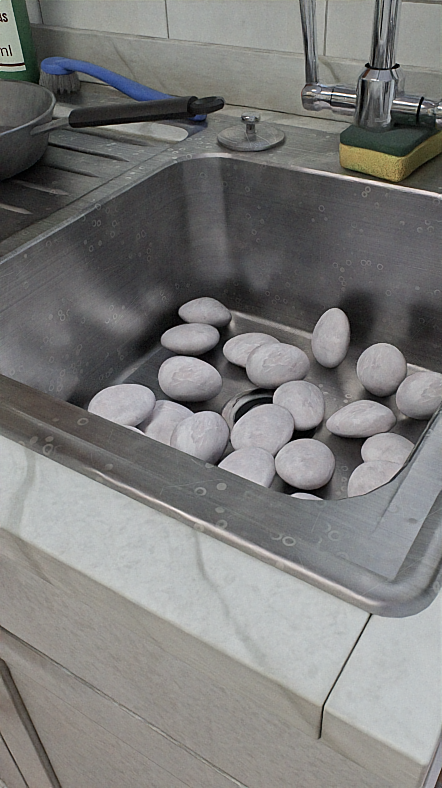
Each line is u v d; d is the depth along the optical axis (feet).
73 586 1.053
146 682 1.353
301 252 2.264
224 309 2.396
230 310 2.538
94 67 2.653
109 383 2.226
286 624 0.924
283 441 1.903
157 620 0.956
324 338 2.176
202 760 1.434
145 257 2.221
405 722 0.818
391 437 1.851
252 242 2.350
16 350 1.860
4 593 1.522
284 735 1.145
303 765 1.170
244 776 1.349
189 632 0.925
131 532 1.056
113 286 2.126
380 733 0.809
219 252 2.426
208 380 2.072
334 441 1.996
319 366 2.272
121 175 2.128
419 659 0.878
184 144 2.313
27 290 1.838
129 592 0.973
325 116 2.460
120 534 1.054
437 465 1.127
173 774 1.589
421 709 0.829
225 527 1.039
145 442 1.198
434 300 2.094
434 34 2.181
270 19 2.438
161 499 1.089
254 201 2.264
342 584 0.954
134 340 2.285
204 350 2.284
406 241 2.048
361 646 0.895
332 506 1.070
